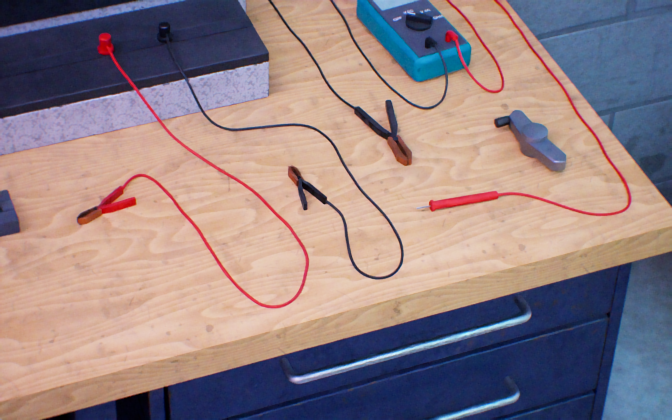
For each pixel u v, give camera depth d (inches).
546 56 92.25
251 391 81.60
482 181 84.26
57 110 84.23
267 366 80.87
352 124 87.38
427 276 79.04
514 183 84.20
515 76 90.82
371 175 84.38
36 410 73.72
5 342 75.16
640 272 131.32
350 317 77.58
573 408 92.62
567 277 81.68
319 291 78.10
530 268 80.19
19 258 79.23
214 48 87.03
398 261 79.75
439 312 79.74
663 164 126.07
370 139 86.50
